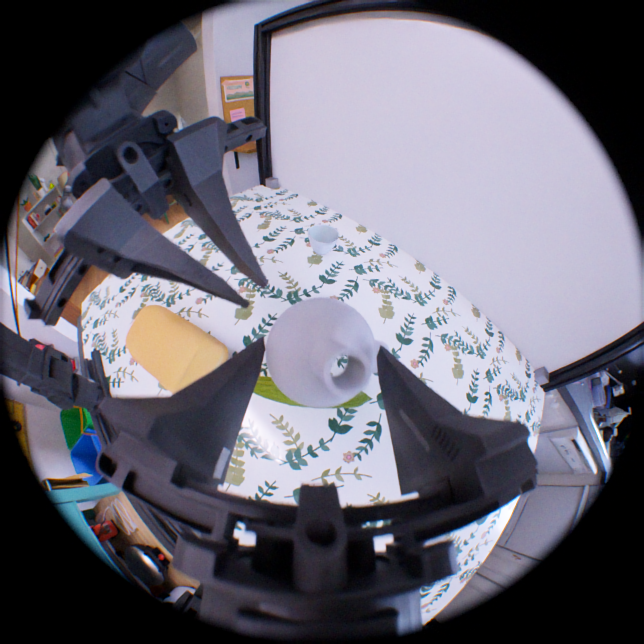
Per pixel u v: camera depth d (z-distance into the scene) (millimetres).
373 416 267
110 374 228
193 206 71
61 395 90
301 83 259
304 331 88
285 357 91
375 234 500
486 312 391
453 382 303
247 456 218
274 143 473
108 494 220
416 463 57
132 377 239
